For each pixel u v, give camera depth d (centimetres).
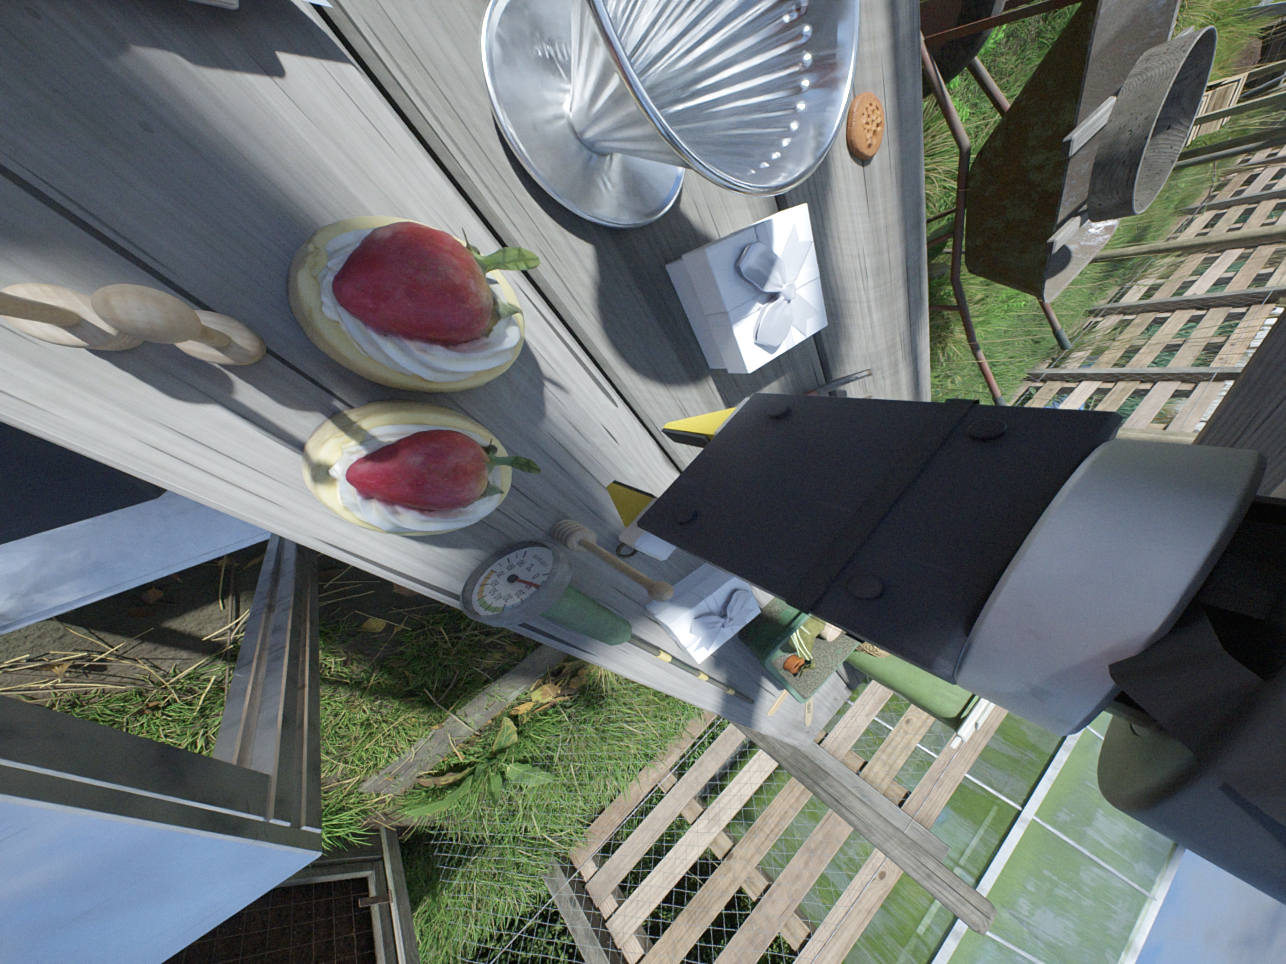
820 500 8.9
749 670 53.7
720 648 46.6
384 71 14.6
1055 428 7.2
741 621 39.1
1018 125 97.4
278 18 12.8
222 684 85.7
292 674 33.5
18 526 47.3
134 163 12.3
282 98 13.5
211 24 12.2
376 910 104.7
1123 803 5.2
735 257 22.2
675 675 43.0
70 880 16.5
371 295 12.4
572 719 145.1
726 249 21.7
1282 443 33.6
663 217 22.7
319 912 98.9
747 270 22.4
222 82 12.7
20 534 47.6
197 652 81.3
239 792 22.1
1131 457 5.8
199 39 12.2
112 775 17.8
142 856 17.7
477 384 17.4
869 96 27.3
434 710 118.5
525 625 28.4
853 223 32.0
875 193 32.1
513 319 16.6
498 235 18.9
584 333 22.7
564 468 25.3
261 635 38.6
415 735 118.1
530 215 18.9
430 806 116.2
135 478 52.0
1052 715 5.8
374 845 119.6
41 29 10.8
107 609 71.3
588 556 29.3
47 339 11.3
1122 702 5.8
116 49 11.5
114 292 6.9
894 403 9.4
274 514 17.7
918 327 44.5
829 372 38.1
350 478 14.3
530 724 144.5
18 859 15.3
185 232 13.4
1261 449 34.8
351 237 12.7
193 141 12.8
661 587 19.3
